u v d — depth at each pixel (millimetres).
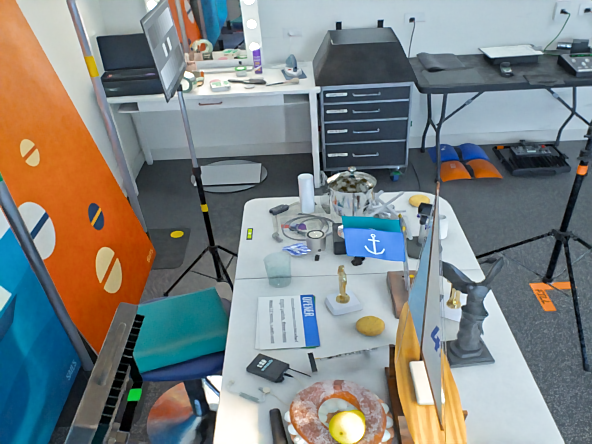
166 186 3669
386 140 3349
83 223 2312
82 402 1034
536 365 2218
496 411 1223
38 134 2124
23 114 2054
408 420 1050
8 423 1572
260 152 3979
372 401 1175
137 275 2716
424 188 3462
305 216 1940
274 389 1308
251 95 3112
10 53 2058
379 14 3376
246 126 3859
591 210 3149
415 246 1732
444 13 3373
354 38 3368
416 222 1878
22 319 1686
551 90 3382
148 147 3890
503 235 2988
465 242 1765
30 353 1718
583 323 2401
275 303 1560
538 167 3526
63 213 2176
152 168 3907
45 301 1835
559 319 2429
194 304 1851
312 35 3456
